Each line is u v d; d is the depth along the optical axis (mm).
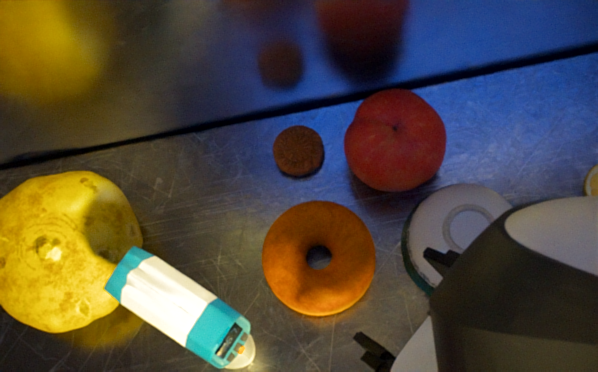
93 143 754
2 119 679
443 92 749
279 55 657
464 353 234
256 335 699
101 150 760
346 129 747
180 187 743
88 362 704
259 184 738
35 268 648
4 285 654
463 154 731
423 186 725
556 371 212
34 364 707
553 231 235
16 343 714
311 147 729
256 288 711
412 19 641
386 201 724
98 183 681
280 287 671
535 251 230
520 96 742
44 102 663
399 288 701
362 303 700
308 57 669
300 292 666
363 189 729
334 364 687
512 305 222
